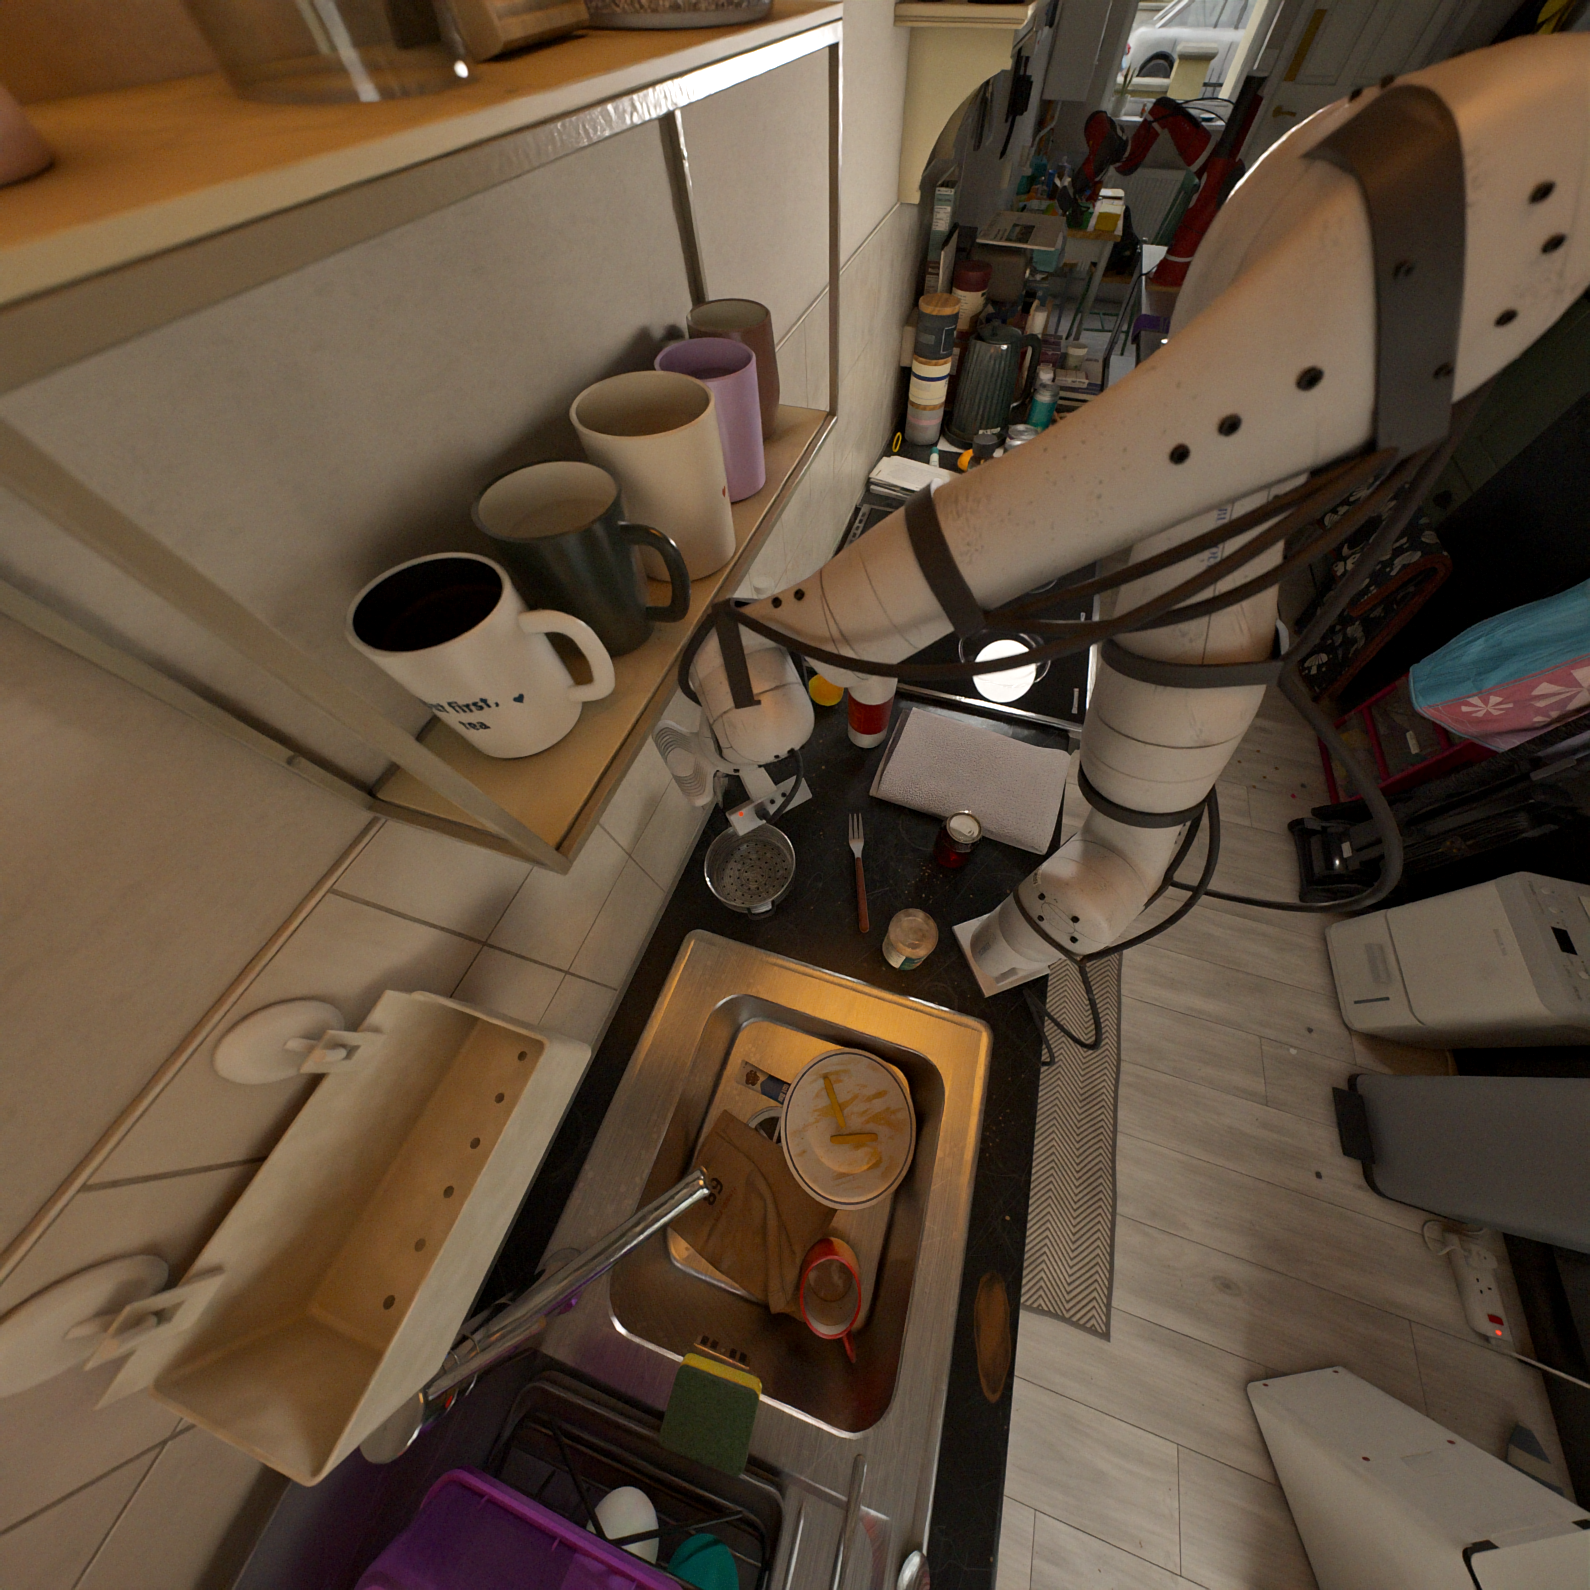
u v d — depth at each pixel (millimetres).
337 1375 302
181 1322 265
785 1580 465
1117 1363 1164
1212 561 258
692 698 343
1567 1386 1110
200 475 214
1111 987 1567
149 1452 287
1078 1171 1338
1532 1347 1175
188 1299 265
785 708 311
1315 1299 1217
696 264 473
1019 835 813
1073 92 3304
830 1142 712
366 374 260
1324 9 3095
